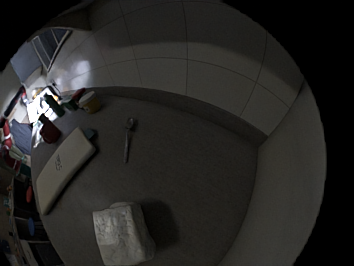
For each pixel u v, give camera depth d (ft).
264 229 0.223
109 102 1.206
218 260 0.350
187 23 0.196
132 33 0.377
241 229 0.401
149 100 1.018
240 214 0.450
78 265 0.407
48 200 0.615
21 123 2.318
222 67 0.370
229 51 0.243
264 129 0.463
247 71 0.273
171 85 0.738
